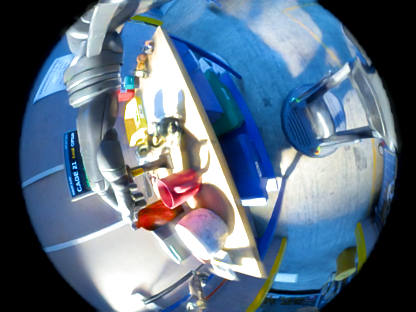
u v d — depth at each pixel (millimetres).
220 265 282
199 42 1086
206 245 212
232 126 682
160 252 498
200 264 624
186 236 253
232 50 884
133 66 695
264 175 809
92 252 224
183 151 320
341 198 513
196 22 959
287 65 623
